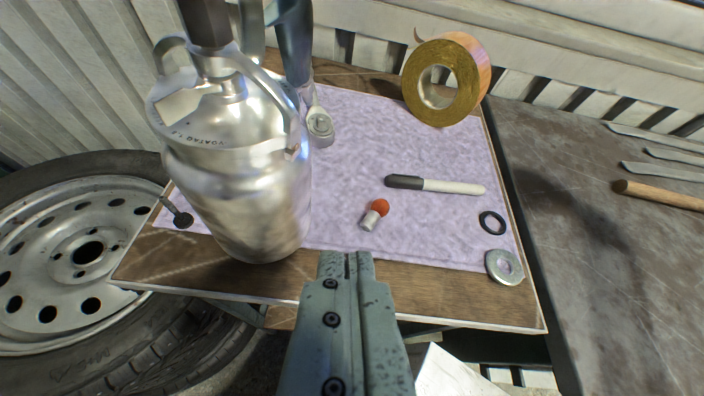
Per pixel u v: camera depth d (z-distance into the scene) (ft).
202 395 2.751
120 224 1.870
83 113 2.152
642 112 1.732
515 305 0.896
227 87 0.416
